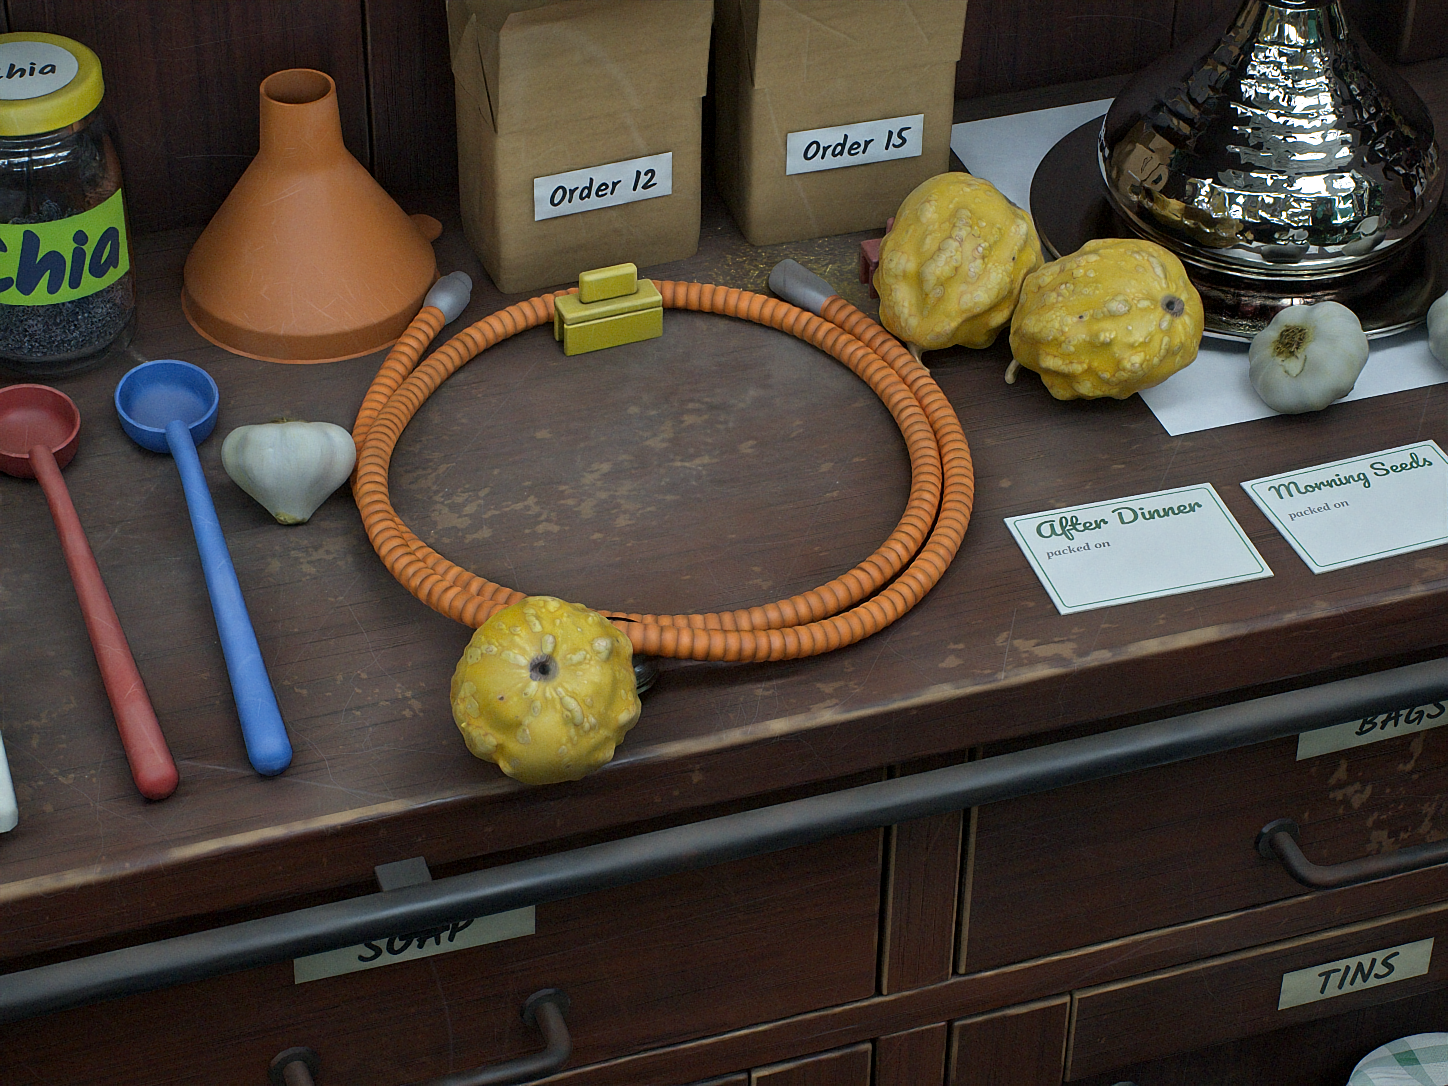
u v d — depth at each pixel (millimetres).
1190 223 1381
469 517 1286
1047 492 1304
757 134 1407
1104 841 1320
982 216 1350
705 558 1268
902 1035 1348
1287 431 1338
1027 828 1301
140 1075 1223
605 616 1221
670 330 1389
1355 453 1327
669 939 1272
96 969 1104
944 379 1364
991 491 1304
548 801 1175
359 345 1369
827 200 1436
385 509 1254
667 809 1196
